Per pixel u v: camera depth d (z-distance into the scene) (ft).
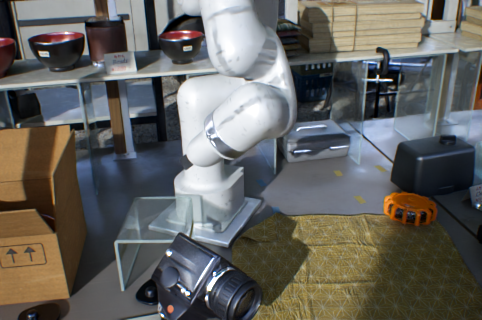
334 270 2.894
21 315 2.601
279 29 3.578
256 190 3.783
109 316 2.610
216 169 3.203
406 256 2.986
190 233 2.949
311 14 3.692
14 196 3.148
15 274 2.639
